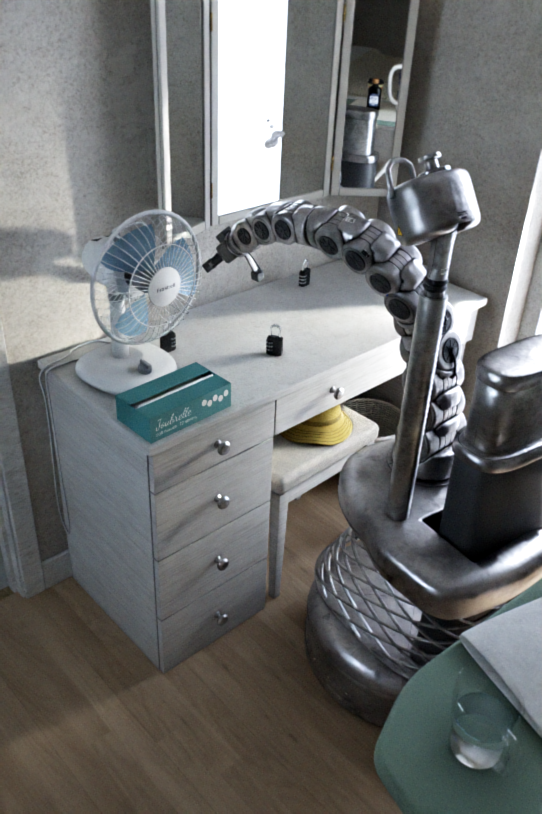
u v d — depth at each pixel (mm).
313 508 2660
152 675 2065
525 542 1654
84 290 1960
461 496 1586
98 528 2054
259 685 2053
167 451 1706
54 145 1742
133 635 2132
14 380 1934
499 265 2338
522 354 1504
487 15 2100
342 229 1619
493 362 1472
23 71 1626
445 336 1674
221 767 1855
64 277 1905
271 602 2297
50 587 2309
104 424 1802
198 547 1931
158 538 1812
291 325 2148
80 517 2125
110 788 1800
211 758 1873
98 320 1636
